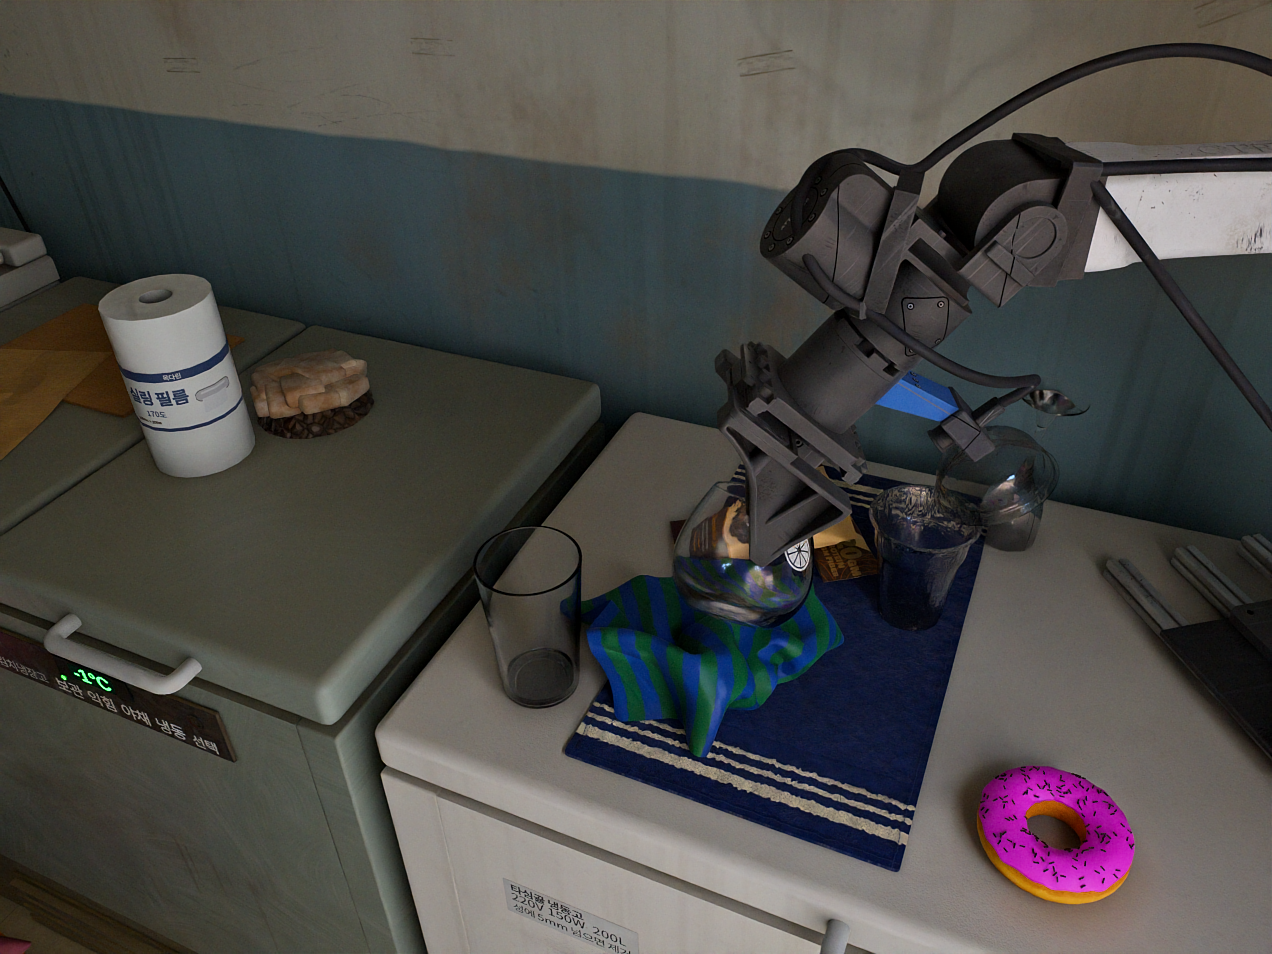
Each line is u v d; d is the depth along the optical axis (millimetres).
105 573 981
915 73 968
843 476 616
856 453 616
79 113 1465
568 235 1231
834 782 789
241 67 1298
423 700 875
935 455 1186
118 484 1102
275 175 1374
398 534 1016
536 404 1210
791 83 1022
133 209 1528
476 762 821
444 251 1324
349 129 1281
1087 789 739
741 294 1176
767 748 818
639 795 789
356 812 945
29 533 1036
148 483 1102
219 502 1070
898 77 977
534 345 1348
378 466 1115
